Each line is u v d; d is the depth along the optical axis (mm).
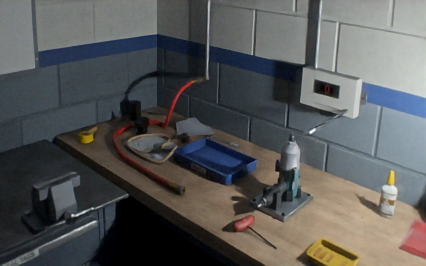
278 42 1789
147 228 2550
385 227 1369
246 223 1333
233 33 1949
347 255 1215
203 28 2073
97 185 1553
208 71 2082
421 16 1371
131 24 2173
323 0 1613
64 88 1950
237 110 2018
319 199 1526
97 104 2109
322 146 1728
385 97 1509
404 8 1406
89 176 1613
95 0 1987
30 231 1269
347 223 1387
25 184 1530
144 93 2331
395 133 1505
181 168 1711
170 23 2230
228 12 1948
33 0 1725
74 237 1375
